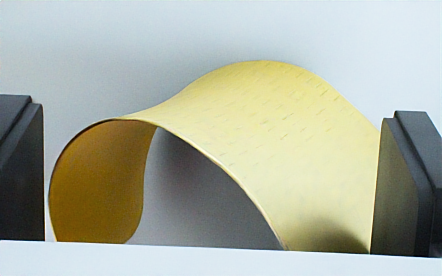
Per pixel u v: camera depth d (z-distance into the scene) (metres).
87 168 0.191
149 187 0.219
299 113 0.191
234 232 0.215
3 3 0.221
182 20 0.211
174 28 0.211
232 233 0.215
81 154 0.185
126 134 0.196
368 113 0.203
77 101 0.220
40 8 0.219
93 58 0.218
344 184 0.187
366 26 0.200
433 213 0.143
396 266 0.106
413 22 0.197
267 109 0.187
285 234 0.159
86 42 0.217
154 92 0.215
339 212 0.181
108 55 0.216
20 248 0.107
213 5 0.208
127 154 0.204
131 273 0.099
